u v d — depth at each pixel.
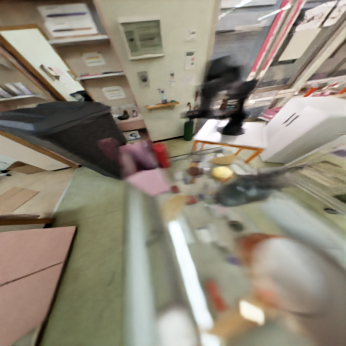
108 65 1.071
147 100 1.472
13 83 1.025
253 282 0.191
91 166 1.101
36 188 1.578
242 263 0.220
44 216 1.222
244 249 0.227
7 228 0.855
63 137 0.616
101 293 0.737
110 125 0.885
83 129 0.699
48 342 0.616
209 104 0.218
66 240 0.902
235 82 0.246
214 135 0.729
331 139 0.981
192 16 0.938
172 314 0.179
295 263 0.224
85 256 0.903
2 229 0.830
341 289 0.176
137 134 1.627
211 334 0.121
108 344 0.593
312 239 0.218
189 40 1.049
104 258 0.881
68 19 0.775
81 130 0.690
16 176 1.849
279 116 1.383
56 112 0.590
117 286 0.755
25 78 1.015
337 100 1.027
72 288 0.769
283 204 0.260
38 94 1.085
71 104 0.703
